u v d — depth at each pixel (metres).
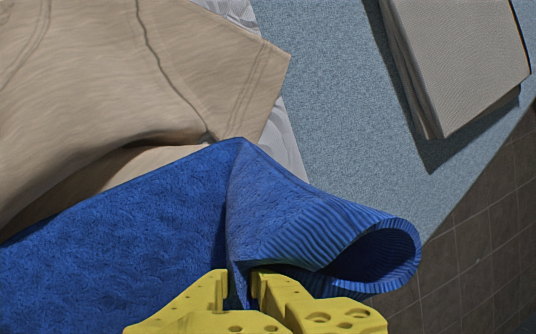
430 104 0.319
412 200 0.346
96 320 0.225
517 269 1.792
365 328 0.100
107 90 0.219
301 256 0.165
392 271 0.183
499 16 0.343
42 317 0.207
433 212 0.356
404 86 0.328
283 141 0.296
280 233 0.168
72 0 0.227
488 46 0.339
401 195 0.341
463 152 0.364
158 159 0.241
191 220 0.235
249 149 0.225
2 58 0.193
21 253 0.201
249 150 0.224
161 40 0.257
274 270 0.183
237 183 0.207
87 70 0.214
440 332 1.625
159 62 0.257
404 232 0.173
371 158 0.326
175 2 0.257
